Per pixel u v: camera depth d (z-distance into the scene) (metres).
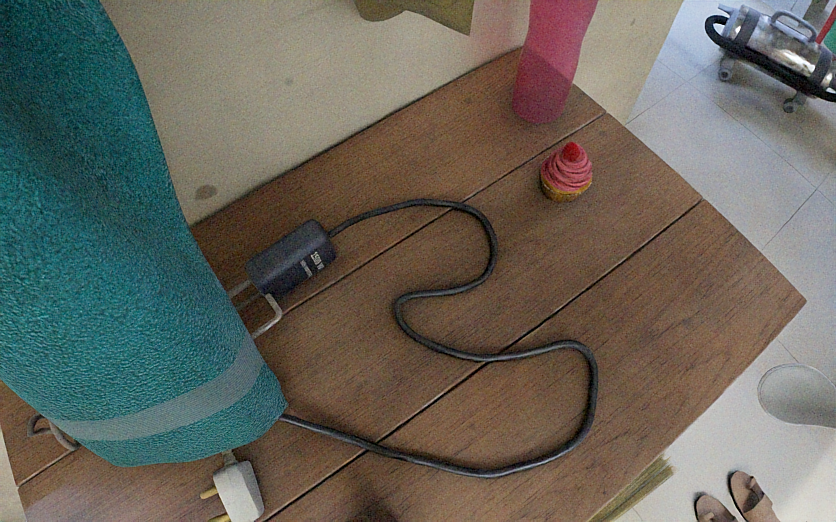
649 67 1.064
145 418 0.316
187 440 0.361
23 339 0.225
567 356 0.479
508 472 0.426
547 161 0.547
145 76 0.402
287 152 0.592
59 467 0.451
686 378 0.461
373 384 0.478
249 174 0.582
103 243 0.234
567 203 0.562
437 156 0.604
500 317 0.502
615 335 0.486
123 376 0.278
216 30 0.411
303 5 0.445
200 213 0.581
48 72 0.213
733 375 0.459
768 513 1.004
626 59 0.959
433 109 0.641
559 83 0.652
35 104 0.207
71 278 0.222
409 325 0.504
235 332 0.363
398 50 0.569
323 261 0.521
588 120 0.619
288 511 0.427
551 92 0.645
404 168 0.598
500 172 0.587
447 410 0.462
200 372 0.324
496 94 0.647
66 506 0.433
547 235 0.544
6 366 0.235
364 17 0.453
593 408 0.447
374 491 0.432
